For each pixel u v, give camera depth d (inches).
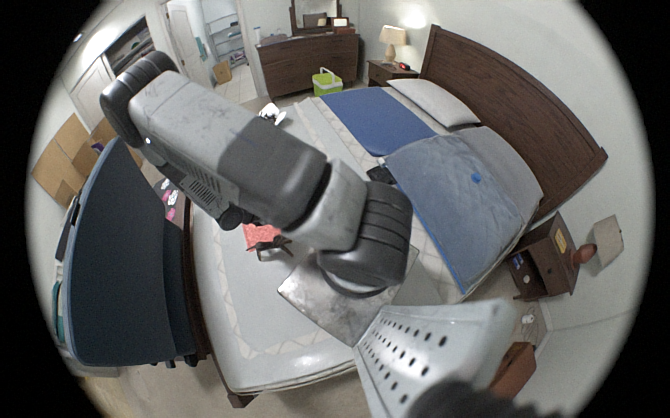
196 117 4.42
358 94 46.34
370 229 7.44
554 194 24.73
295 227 6.42
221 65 98.37
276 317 19.83
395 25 50.46
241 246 24.50
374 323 11.44
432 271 22.80
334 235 6.29
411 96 42.94
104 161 7.02
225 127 4.98
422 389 2.59
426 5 31.88
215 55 111.71
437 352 3.37
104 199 7.27
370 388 4.36
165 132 3.81
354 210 7.05
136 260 11.54
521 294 32.30
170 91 3.84
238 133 5.20
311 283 13.49
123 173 10.81
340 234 6.38
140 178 14.85
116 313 5.35
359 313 12.34
